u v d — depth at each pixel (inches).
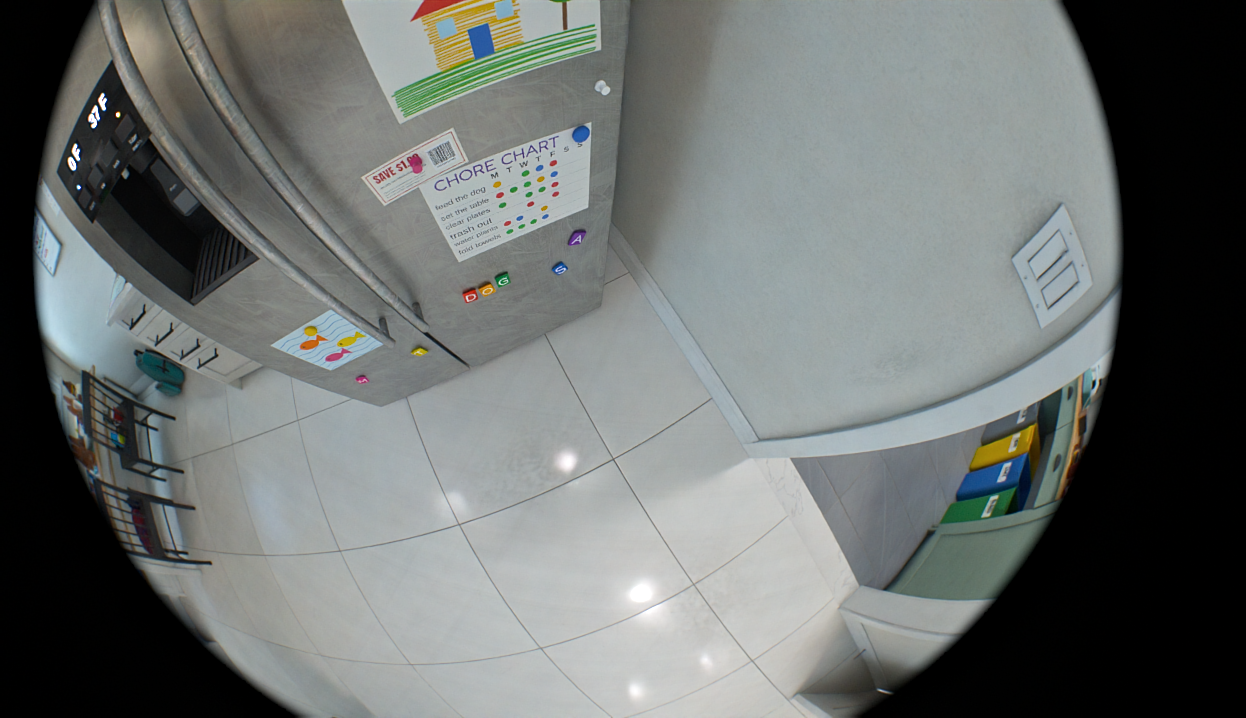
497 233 24.37
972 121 6.70
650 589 29.06
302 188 13.31
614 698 16.23
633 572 30.80
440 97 14.20
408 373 35.58
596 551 32.84
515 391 45.15
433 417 42.69
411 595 26.77
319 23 8.39
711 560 30.74
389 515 33.96
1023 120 3.72
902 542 23.29
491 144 18.03
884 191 13.31
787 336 25.74
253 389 41.51
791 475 36.08
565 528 34.77
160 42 3.33
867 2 8.96
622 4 14.34
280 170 10.19
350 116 12.33
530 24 13.34
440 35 11.78
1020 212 5.22
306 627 16.07
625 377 46.09
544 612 27.26
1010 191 5.61
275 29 7.31
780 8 13.88
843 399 20.57
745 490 36.05
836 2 10.55
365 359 28.55
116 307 11.93
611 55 16.81
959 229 9.20
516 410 43.70
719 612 25.34
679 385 45.16
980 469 21.83
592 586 29.78
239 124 7.51
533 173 21.45
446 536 33.22
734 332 33.76
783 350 26.80
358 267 16.54
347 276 19.57
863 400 18.39
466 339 35.70
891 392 15.58
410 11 10.23
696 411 42.97
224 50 6.23
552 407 43.97
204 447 31.76
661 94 28.63
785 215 21.55
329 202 14.92
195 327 13.18
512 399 44.53
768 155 20.77
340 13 8.63
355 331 24.41
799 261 21.80
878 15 8.85
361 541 30.71
